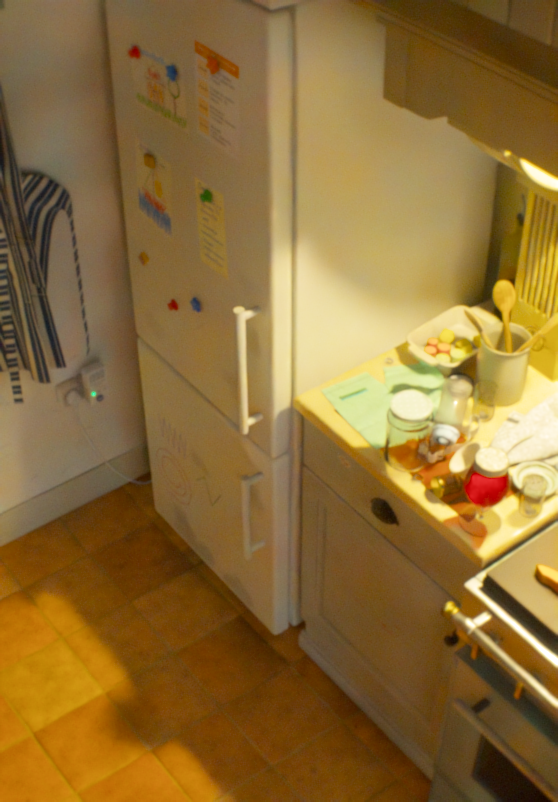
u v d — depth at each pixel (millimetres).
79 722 3004
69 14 2659
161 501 3440
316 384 2661
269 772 2887
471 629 2152
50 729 2986
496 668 2252
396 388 2594
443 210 2601
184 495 3268
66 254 3052
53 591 3340
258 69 2100
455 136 2488
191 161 2449
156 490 3436
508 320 2522
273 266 2366
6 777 2876
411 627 2639
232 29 2113
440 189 2554
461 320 2756
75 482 3526
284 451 2724
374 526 2582
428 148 2455
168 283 2787
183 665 3144
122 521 3544
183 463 3176
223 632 3225
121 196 3058
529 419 2481
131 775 2883
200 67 2260
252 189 2294
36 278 2888
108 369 3373
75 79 2771
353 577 2774
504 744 2177
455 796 2570
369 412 2542
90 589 3345
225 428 2860
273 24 2021
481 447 2301
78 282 3030
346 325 2612
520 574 2191
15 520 3449
